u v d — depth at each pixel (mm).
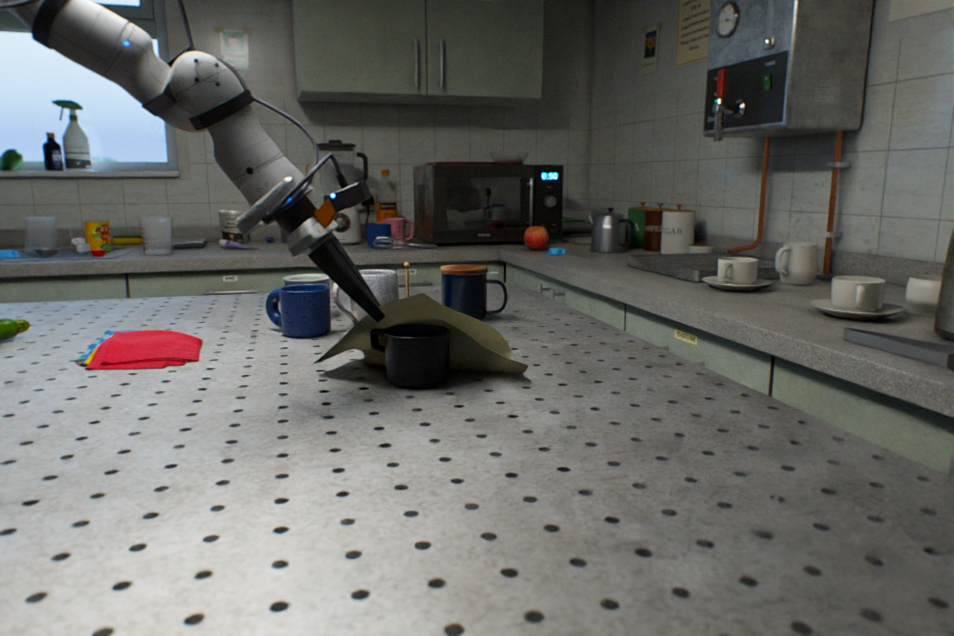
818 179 1816
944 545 509
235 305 1484
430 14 2507
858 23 1616
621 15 2763
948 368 876
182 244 2455
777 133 1781
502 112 2968
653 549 503
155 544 512
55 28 753
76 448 696
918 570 476
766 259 1864
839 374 982
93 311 1421
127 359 1001
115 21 777
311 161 2794
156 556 496
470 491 597
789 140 1909
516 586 458
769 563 485
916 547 506
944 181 1478
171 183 2670
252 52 2664
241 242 2629
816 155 1818
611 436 724
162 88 841
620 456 672
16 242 2554
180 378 940
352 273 885
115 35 772
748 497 585
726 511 561
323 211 863
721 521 544
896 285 1583
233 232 2608
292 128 2752
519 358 1039
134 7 2676
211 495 591
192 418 782
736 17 1750
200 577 478
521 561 488
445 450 688
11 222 2550
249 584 461
